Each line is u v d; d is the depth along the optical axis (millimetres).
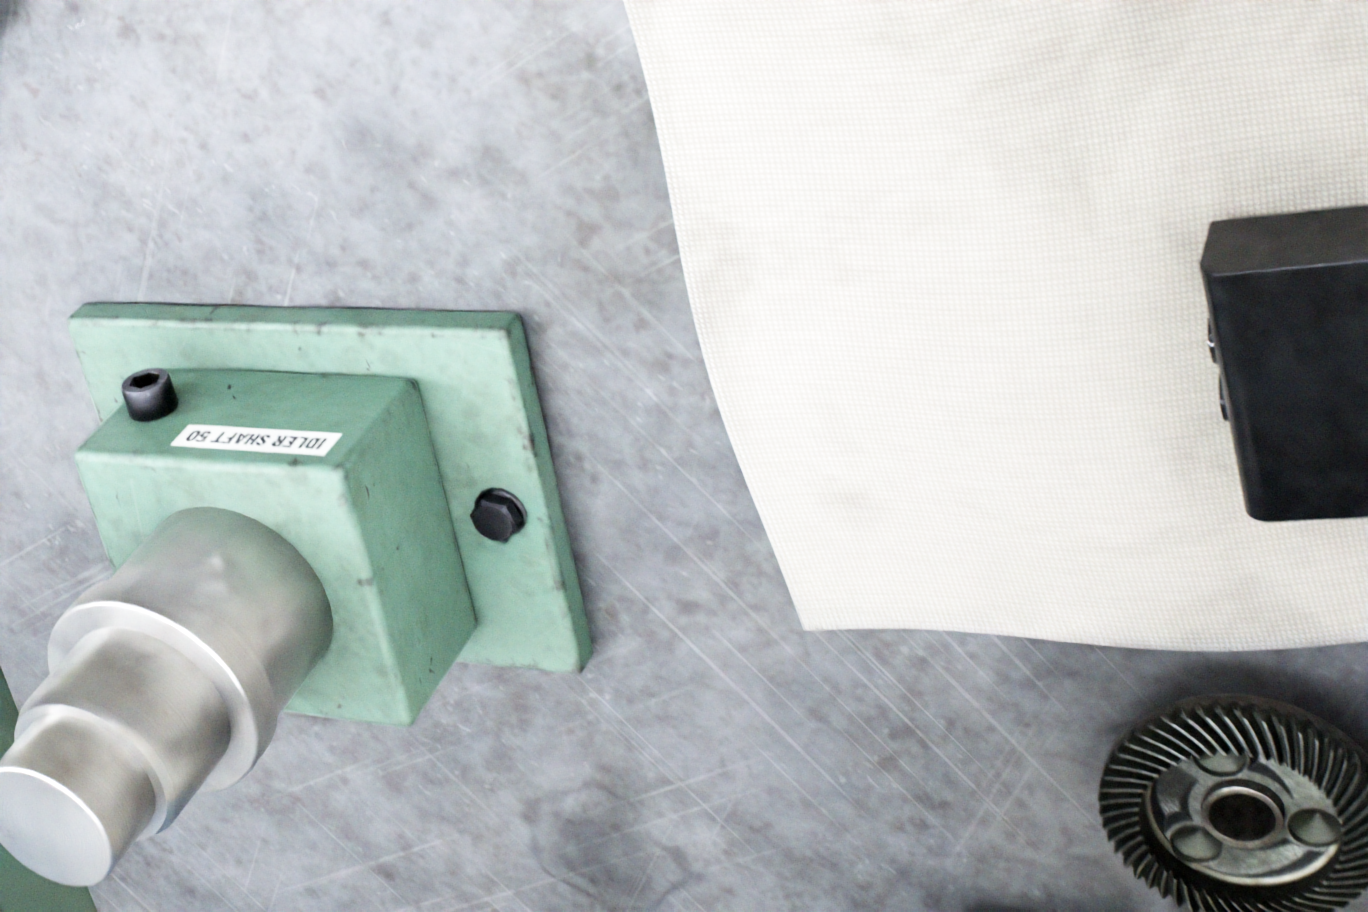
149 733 534
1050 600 547
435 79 557
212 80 593
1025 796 587
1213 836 543
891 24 485
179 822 784
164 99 605
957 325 519
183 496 596
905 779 605
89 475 610
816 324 539
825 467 560
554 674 651
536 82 543
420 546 602
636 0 514
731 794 642
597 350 578
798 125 511
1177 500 513
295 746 728
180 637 550
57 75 619
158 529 597
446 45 550
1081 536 532
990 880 609
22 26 616
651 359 571
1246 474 471
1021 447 528
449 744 690
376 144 577
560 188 556
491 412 592
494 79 548
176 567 570
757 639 604
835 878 639
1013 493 536
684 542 599
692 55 515
